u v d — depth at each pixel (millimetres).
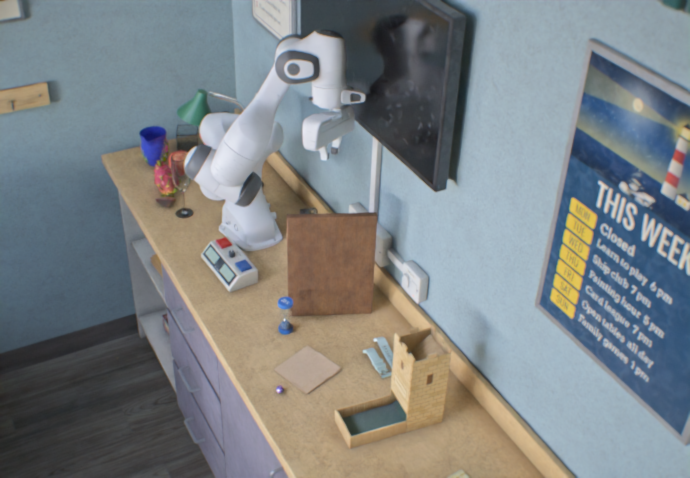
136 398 3498
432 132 2050
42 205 3276
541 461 2088
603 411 1864
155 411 3444
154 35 3121
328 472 2094
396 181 2423
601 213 1683
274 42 2937
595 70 1597
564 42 1674
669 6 1380
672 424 1660
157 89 3239
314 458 2127
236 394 2476
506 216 1996
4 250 3303
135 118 3261
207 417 2901
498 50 1863
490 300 2150
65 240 3402
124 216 3411
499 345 2167
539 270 1937
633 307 1672
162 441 3324
